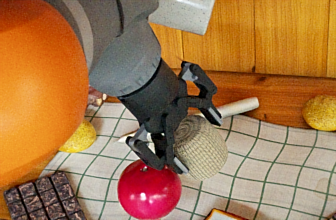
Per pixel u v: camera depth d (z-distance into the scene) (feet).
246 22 4.608
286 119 4.507
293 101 4.615
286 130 4.431
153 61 3.215
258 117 4.537
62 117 1.769
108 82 3.174
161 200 3.765
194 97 3.584
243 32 4.656
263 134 4.425
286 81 4.754
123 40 3.053
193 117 3.721
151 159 3.485
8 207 4.127
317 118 4.361
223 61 4.818
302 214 3.976
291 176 4.174
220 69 4.861
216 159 3.689
